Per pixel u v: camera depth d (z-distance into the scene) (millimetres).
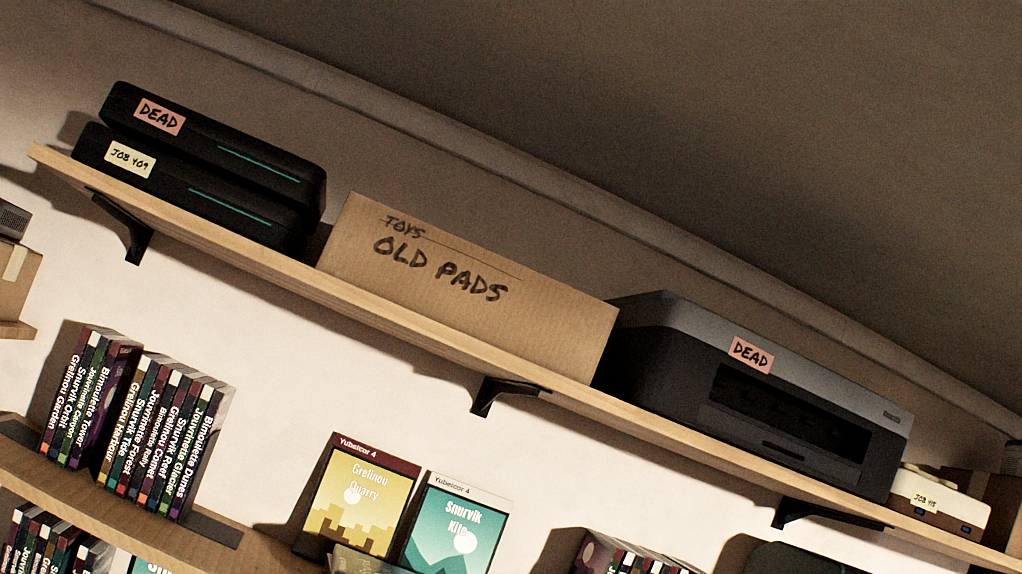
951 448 1360
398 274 866
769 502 1260
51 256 1044
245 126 1121
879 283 1091
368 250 863
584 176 1207
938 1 478
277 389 1108
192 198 816
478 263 883
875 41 567
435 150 1180
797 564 1092
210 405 940
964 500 1016
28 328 991
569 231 1215
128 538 782
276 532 1091
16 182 1037
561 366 890
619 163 1094
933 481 1010
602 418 1046
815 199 921
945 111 606
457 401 1161
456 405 1160
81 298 1051
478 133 1196
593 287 1217
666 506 1220
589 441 1201
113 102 810
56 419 896
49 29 1058
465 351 844
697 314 887
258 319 1109
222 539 947
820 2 555
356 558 958
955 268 907
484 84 1010
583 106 956
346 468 1097
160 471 915
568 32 787
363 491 1096
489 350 850
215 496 1076
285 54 1117
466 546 1117
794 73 675
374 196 1156
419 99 1159
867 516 970
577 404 953
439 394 1156
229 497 1081
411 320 834
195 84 1109
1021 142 580
